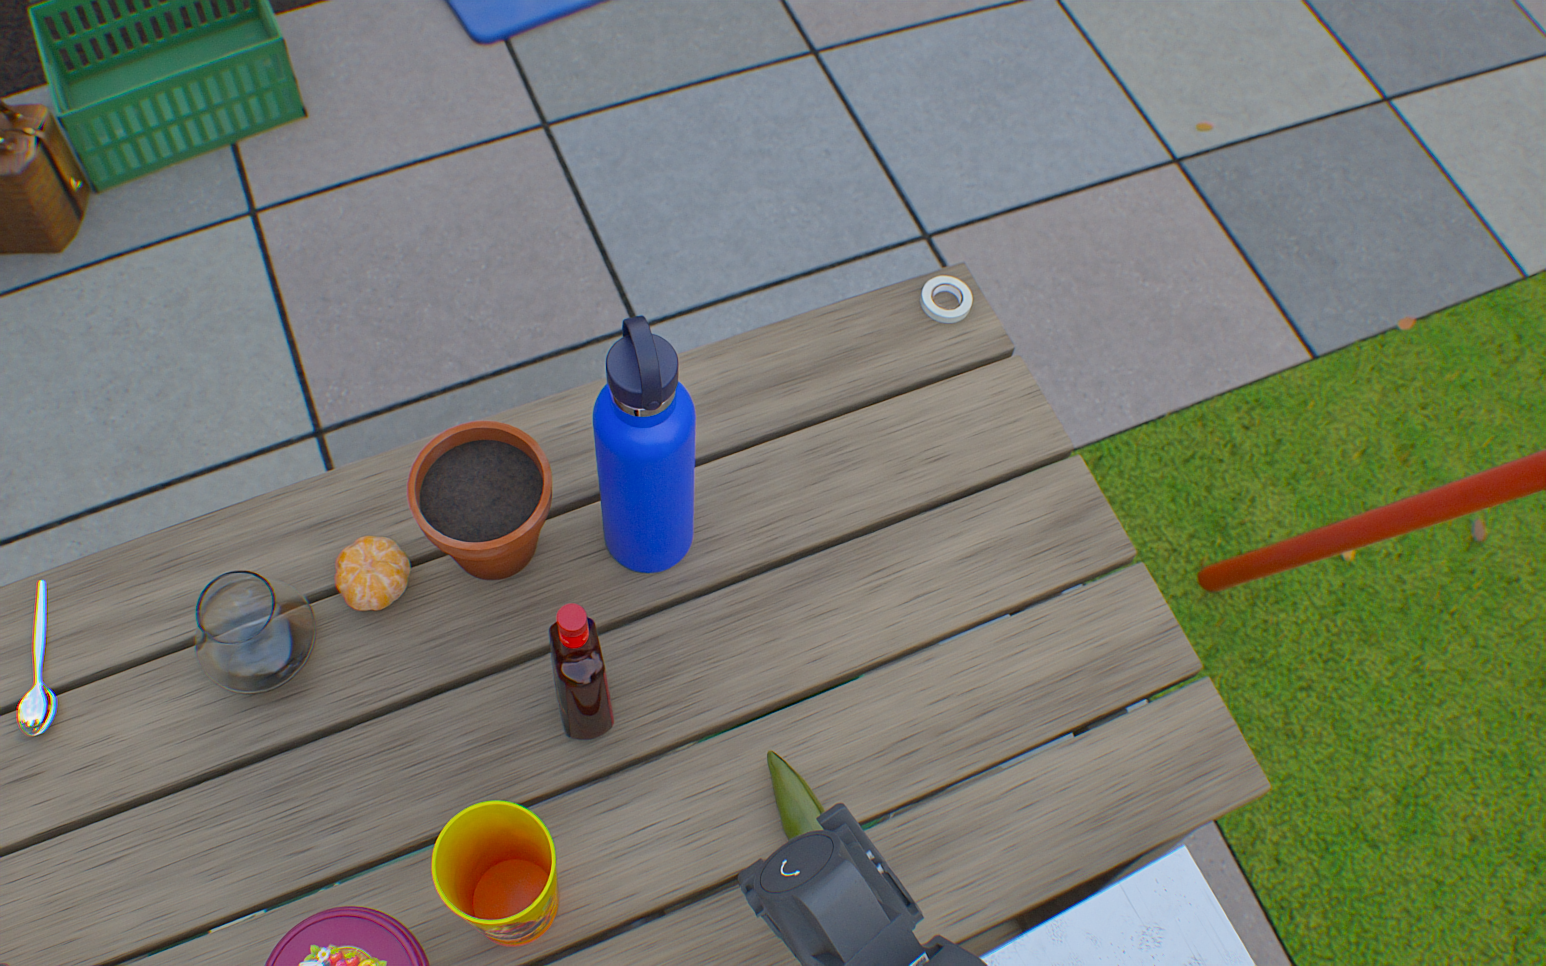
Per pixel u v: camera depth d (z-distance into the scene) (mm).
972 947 1567
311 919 862
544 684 1070
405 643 1076
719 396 1205
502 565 1068
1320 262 2450
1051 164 2503
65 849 975
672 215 2376
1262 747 2003
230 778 1013
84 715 1025
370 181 2362
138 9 2374
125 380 2138
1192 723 1097
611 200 2381
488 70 2504
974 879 1025
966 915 1011
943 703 1089
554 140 2440
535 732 1051
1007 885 1024
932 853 1032
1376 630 2109
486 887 991
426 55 2512
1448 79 2727
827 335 1244
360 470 1143
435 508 1041
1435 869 1932
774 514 1155
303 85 2457
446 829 886
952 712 1086
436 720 1049
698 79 2534
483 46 2533
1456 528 2209
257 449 2101
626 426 945
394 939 864
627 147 2441
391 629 1080
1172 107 2601
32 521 2011
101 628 1059
